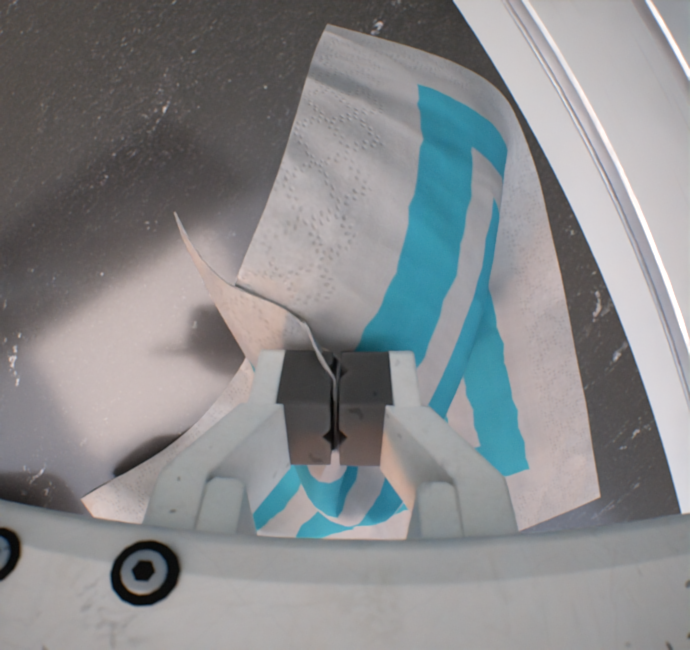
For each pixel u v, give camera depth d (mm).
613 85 161
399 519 183
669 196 166
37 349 178
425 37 159
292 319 98
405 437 77
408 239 100
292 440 87
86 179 169
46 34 160
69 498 188
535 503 181
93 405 181
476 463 68
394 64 126
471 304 116
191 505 62
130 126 166
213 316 175
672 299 173
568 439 176
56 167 168
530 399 175
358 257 96
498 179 124
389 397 82
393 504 130
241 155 167
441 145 110
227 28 160
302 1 158
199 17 159
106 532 51
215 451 71
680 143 163
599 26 158
